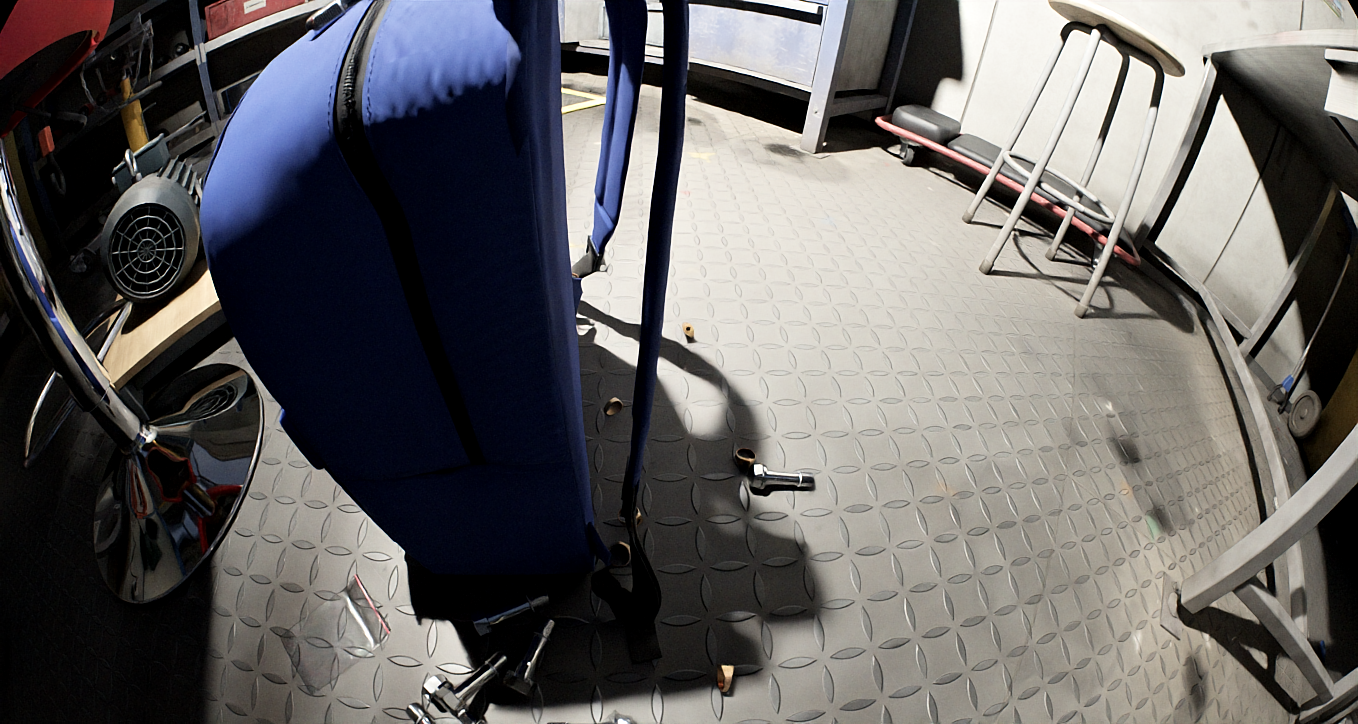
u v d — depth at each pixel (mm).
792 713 305
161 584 248
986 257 806
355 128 117
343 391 175
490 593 353
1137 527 424
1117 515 439
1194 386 679
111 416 242
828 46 942
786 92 1209
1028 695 297
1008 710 290
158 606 237
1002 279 821
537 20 137
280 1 1238
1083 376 634
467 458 236
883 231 879
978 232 971
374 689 273
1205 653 269
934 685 316
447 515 263
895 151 1342
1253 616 274
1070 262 976
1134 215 1049
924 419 534
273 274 128
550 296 199
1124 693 272
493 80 121
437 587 348
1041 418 553
